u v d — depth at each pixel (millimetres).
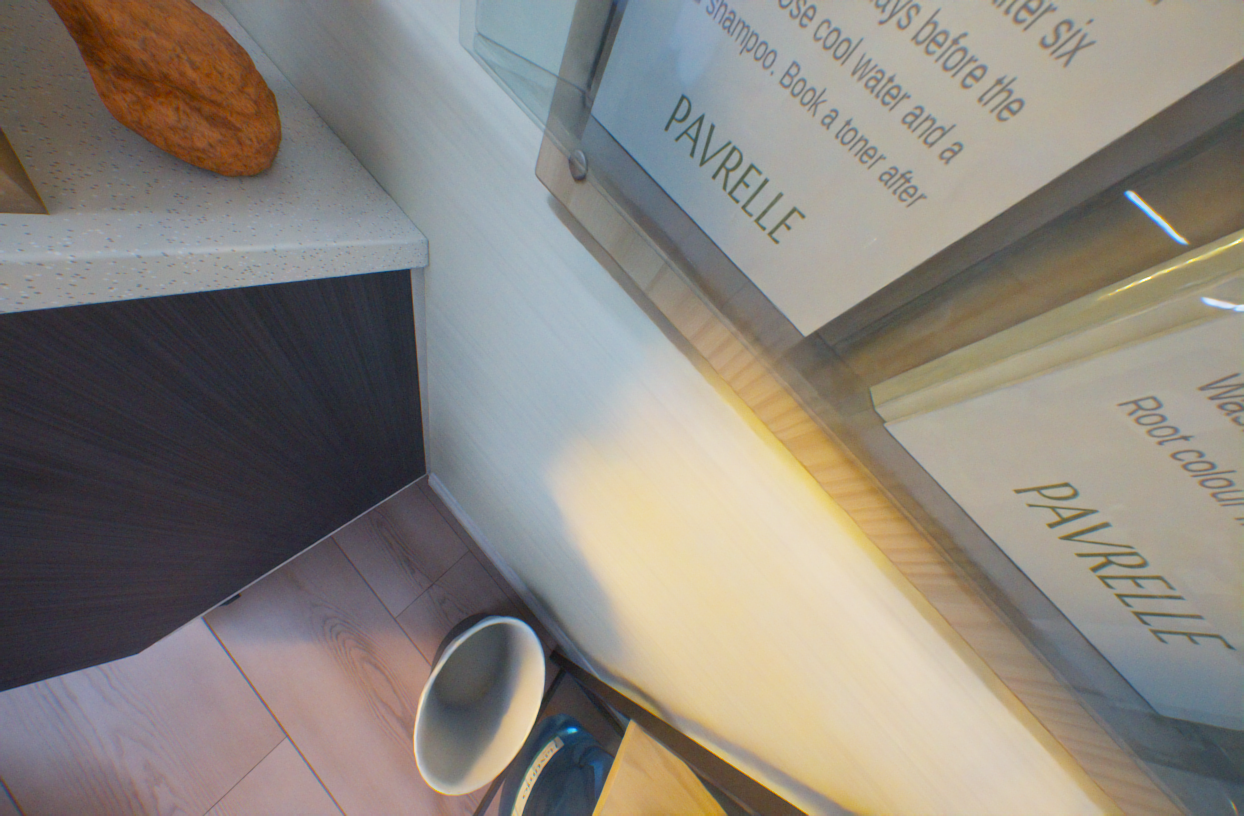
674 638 317
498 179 159
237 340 198
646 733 425
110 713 453
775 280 78
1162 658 64
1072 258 60
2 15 154
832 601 159
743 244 78
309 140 218
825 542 144
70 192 131
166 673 492
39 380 149
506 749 474
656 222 106
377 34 161
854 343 88
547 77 118
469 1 122
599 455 231
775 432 117
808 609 173
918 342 80
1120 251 56
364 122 208
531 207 154
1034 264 63
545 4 106
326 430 339
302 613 598
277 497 376
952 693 141
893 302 79
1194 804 92
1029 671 103
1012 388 58
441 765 441
